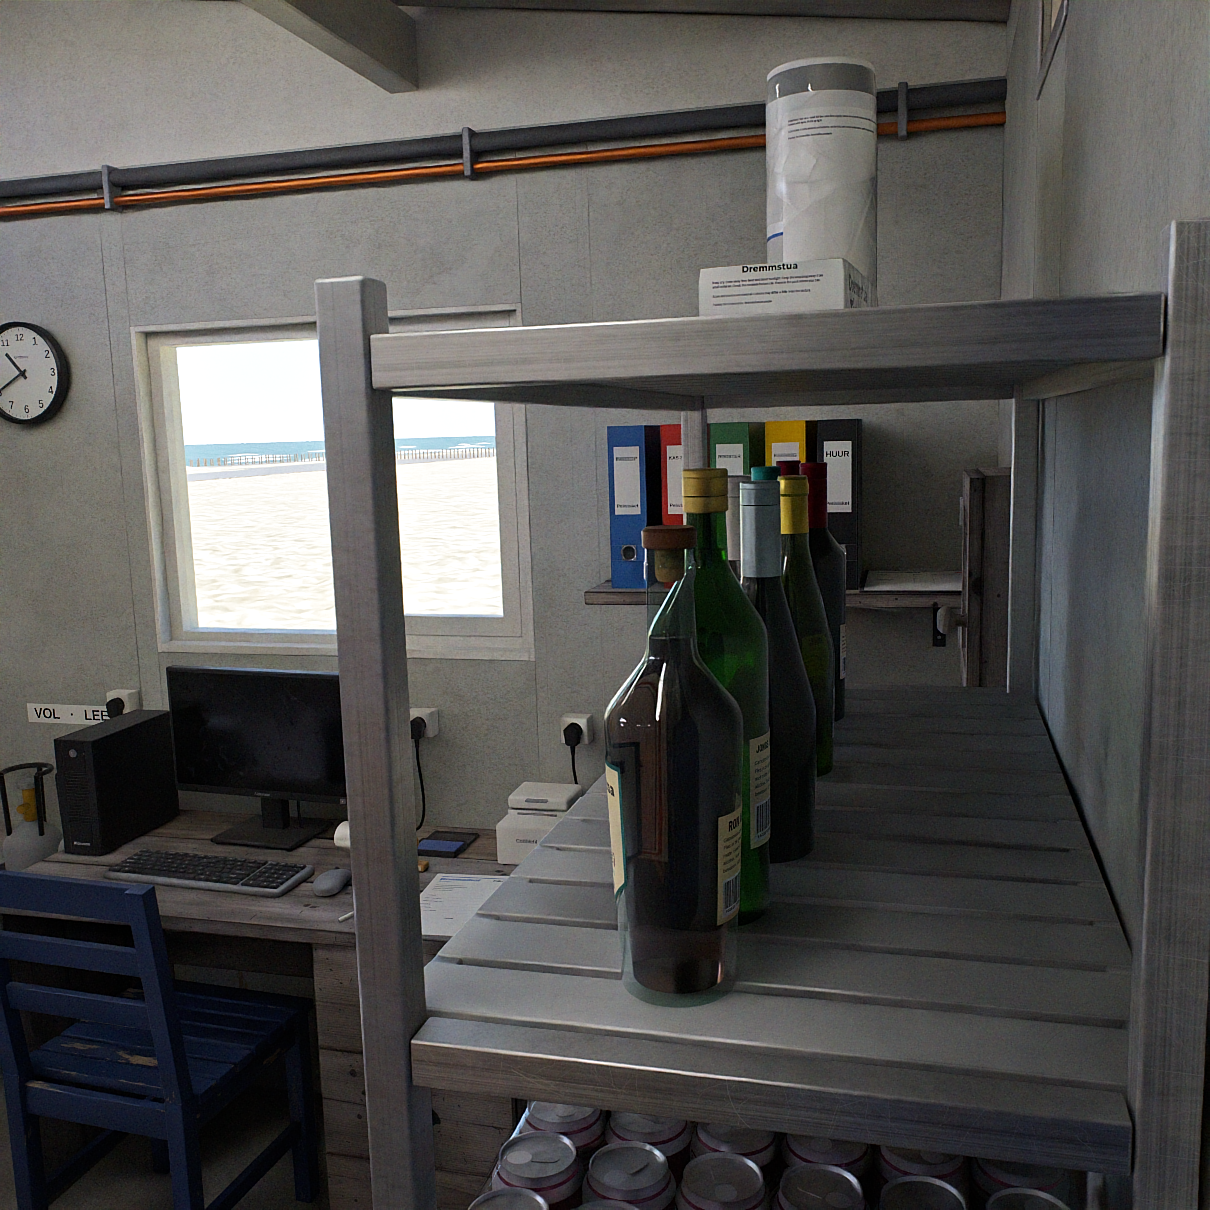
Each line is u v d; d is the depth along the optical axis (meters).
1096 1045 0.650
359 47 2.289
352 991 2.240
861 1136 0.616
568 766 2.705
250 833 2.724
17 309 2.909
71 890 2.122
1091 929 0.797
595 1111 0.886
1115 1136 0.581
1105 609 0.928
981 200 2.299
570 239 2.523
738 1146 0.838
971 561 1.617
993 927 0.805
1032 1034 0.663
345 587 0.647
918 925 0.812
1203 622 0.536
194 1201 2.201
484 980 0.749
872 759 1.217
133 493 2.901
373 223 2.634
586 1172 0.874
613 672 2.642
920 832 0.996
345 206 2.645
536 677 2.694
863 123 1.155
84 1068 2.302
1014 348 0.540
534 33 2.479
